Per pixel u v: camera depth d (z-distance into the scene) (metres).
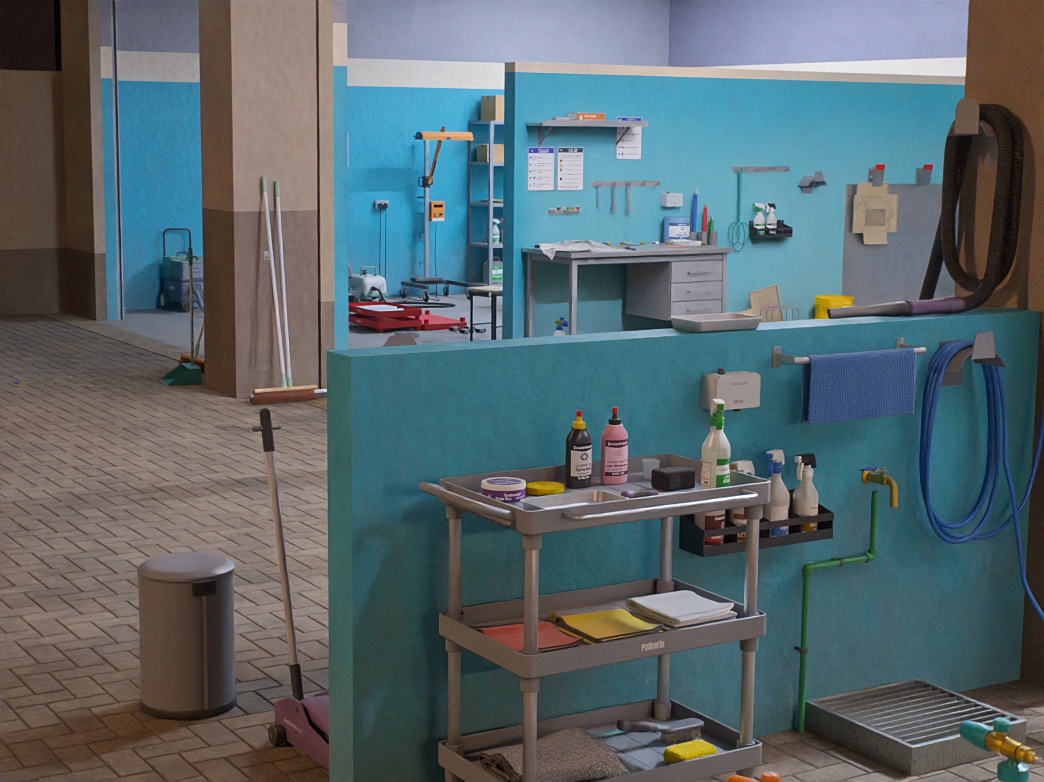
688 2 18.949
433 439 4.399
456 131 18.061
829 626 5.198
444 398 4.400
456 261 18.269
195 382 11.816
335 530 4.395
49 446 9.531
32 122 15.779
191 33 16.442
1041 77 5.419
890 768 4.877
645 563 4.805
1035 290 5.500
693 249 12.428
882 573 5.283
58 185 15.979
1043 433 5.416
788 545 5.070
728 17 18.382
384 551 4.369
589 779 4.248
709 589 4.937
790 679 5.145
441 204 17.840
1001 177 5.425
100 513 7.922
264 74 11.049
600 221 12.775
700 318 4.958
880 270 14.276
